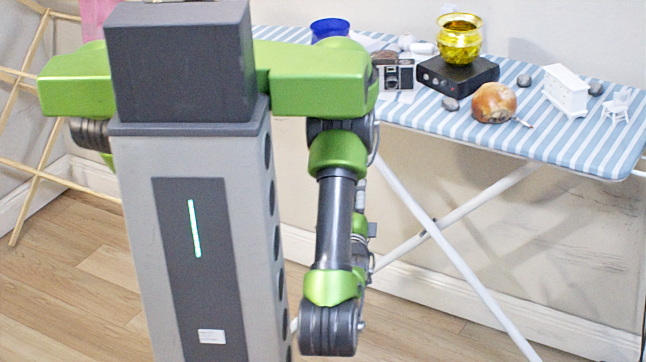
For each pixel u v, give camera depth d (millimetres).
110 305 3061
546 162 2010
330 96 1615
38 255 3302
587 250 2572
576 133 2060
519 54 2394
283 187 3079
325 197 1736
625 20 2192
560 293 2694
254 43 1712
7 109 3163
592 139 2036
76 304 3073
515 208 2636
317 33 2331
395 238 2930
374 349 2832
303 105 1630
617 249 2517
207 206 1640
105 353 2875
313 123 1772
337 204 1727
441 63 2259
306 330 1646
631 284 2546
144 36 1501
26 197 3356
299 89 1615
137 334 2942
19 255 3308
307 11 2684
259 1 2758
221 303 1753
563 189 2520
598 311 2651
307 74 1602
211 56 1507
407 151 2741
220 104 1552
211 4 1535
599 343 2685
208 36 1489
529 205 2605
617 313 2618
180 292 1751
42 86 1667
